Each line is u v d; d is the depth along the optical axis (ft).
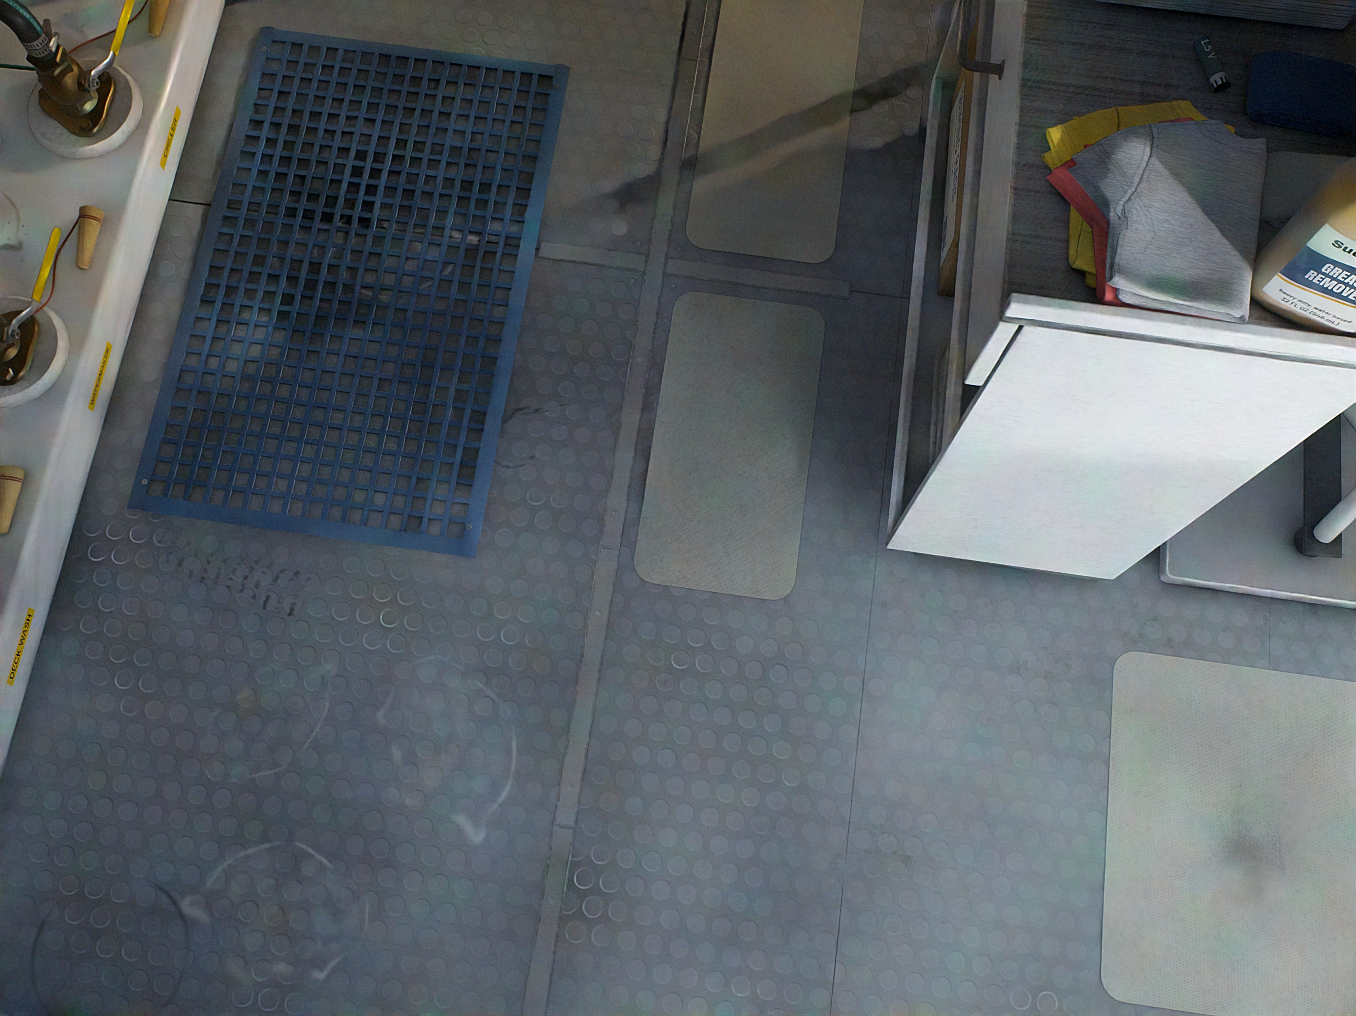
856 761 5.523
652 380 6.022
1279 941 5.323
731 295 6.154
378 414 5.941
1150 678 5.635
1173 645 5.685
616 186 6.317
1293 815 5.472
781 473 5.890
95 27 6.163
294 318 6.076
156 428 5.906
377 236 6.214
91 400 5.755
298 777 5.476
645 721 5.562
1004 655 5.663
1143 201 3.479
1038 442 4.265
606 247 6.220
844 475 5.897
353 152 6.336
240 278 6.150
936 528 5.281
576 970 5.265
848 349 6.079
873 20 6.614
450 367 6.013
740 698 5.595
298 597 5.703
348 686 5.591
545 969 5.259
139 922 5.300
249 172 6.317
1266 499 5.831
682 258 6.208
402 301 6.125
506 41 6.552
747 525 5.817
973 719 5.580
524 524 5.812
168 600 5.692
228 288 6.134
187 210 6.252
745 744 5.538
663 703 5.585
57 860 5.367
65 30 6.156
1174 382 3.700
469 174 6.327
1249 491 5.842
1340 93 3.605
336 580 5.727
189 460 5.866
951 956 5.297
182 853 5.381
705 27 6.590
